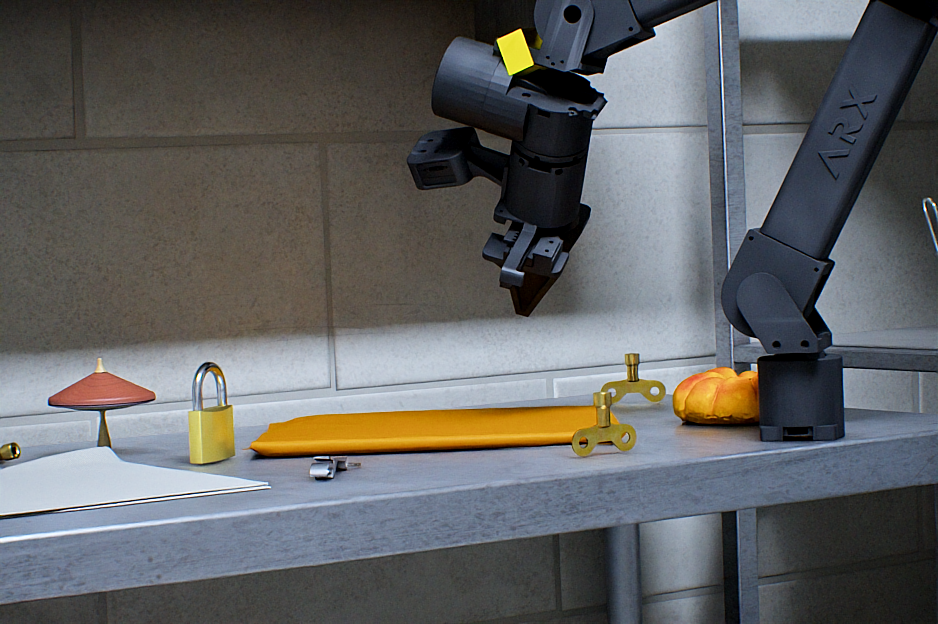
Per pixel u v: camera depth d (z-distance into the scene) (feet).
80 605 6.339
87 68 6.310
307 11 6.655
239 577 6.587
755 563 7.159
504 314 7.028
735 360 7.087
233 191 6.551
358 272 6.764
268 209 6.609
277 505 4.756
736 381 5.998
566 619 7.175
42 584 4.480
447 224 6.918
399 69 6.819
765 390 5.597
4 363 6.206
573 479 5.121
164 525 4.612
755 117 7.510
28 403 6.245
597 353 7.209
